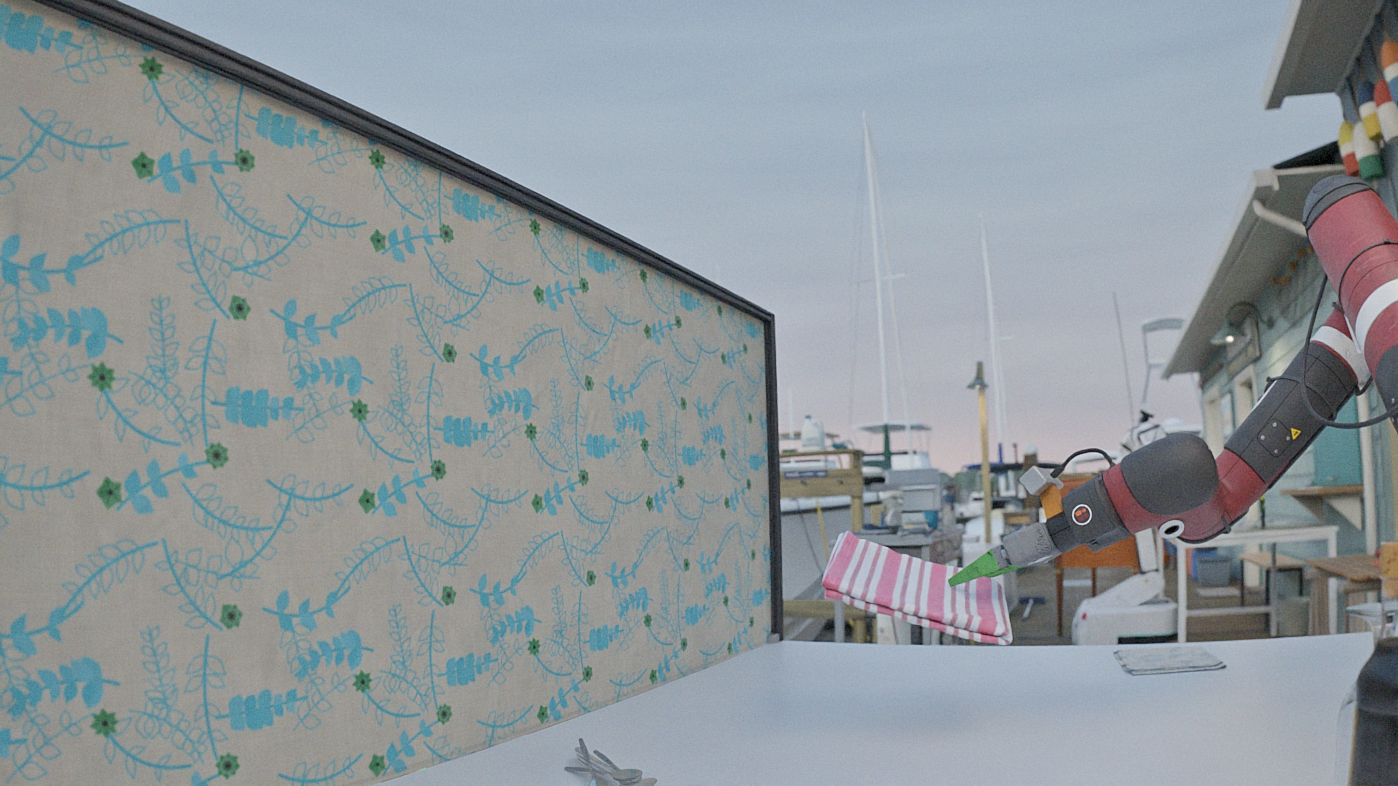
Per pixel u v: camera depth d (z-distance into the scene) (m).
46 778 0.430
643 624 1.184
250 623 0.618
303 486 0.685
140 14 0.514
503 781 0.749
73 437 0.490
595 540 1.094
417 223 0.835
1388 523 3.119
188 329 0.587
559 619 1.008
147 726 0.515
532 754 0.845
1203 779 0.616
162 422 0.561
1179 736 0.752
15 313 0.450
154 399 0.556
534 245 1.019
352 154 0.753
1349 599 2.283
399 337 0.806
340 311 0.737
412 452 0.812
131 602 0.521
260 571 0.634
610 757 0.841
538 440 1.002
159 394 0.560
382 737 0.732
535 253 1.020
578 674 1.032
